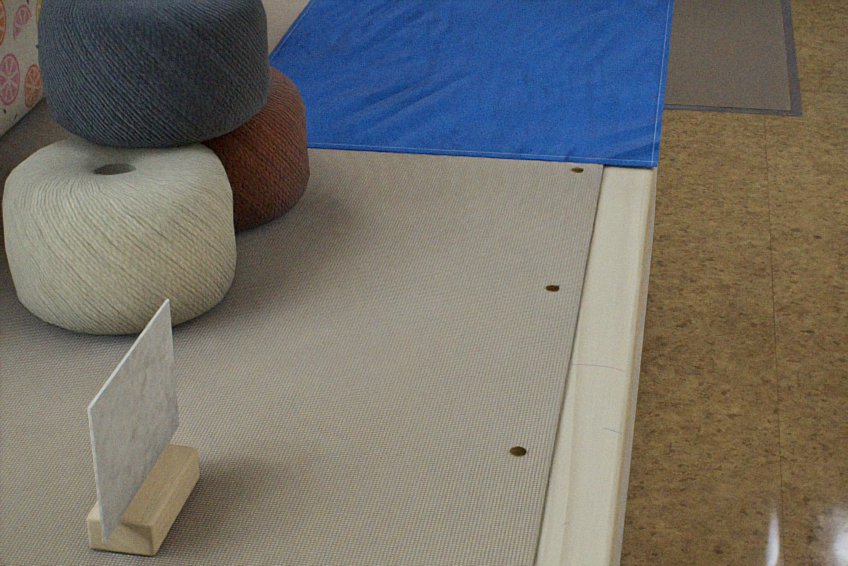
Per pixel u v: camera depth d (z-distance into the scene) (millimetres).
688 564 1517
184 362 817
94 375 806
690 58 2739
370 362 816
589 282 896
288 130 934
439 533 689
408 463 736
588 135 1075
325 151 1056
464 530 691
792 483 1633
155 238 809
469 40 1245
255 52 860
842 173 2318
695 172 2322
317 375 805
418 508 705
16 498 712
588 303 874
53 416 772
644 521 1578
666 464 1666
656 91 1147
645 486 1631
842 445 1694
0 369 811
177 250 817
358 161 1041
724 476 1645
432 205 981
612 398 788
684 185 2282
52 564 670
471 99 1134
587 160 1038
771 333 1906
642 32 1260
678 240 2127
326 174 1023
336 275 900
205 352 826
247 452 744
